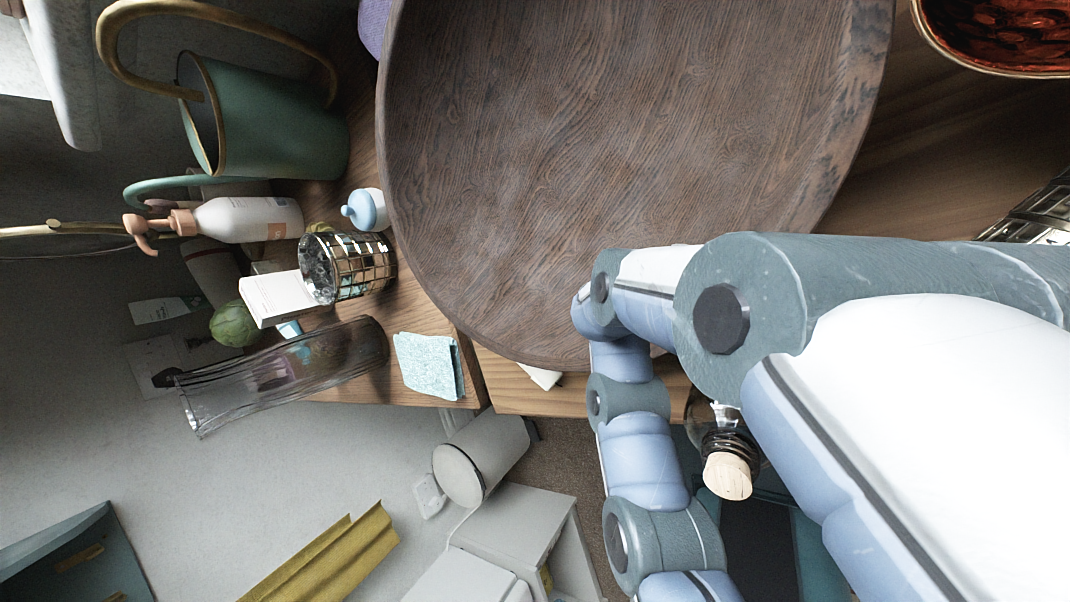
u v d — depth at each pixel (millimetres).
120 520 737
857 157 148
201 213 417
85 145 387
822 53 105
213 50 362
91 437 727
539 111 216
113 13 210
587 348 179
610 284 53
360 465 1156
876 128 143
